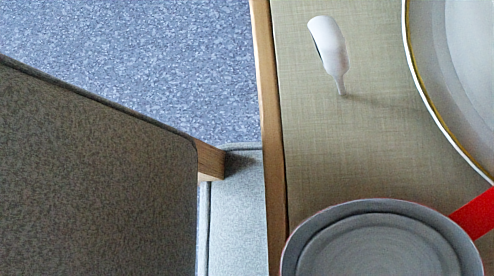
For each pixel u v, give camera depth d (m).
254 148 0.677
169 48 1.228
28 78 0.379
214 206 0.679
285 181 0.402
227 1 1.209
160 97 1.220
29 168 0.367
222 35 1.203
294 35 0.411
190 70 1.211
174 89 1.214
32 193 0.366
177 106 1.208
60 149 0.394
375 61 0.394
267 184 0.403
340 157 0.393
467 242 0.287
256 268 0.649
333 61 0.301
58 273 0.380
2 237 0.338
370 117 0.391
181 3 1.234
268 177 0.404
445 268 0.365
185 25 1.226
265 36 0.416
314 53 0.405
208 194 0.684
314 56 0.405
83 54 1.276
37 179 0.372
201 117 1.193
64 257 0.387
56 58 1.291
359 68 0.396
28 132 0.369
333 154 0.394
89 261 0.415
